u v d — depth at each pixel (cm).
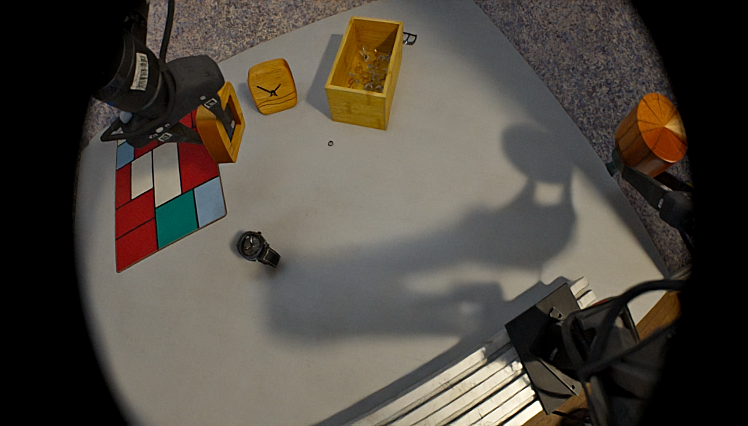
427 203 56.3
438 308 49.2
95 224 56.1
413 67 69.5
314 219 55.5
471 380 41.4
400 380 45.2
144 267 52.5
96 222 56.3
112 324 48.2
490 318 48.4
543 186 57.2
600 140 58.0
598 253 51.9
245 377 45.5
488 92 66.3
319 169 59.5
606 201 55.8
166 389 44.5
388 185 57.9
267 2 66.7
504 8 70.0
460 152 60.4
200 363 46.2
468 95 66.0
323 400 44.3
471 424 39.3
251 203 57.0
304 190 57.8
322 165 59.9
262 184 58.5
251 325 48.6
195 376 45.4
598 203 55.6
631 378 10.6
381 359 46.4
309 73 69.5
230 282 51.3
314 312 49.3
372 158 60.2
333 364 46.3
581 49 54.2
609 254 51.7
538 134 61.9
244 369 46.0
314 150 61.2
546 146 60.7
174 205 57.1
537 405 39.7
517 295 49.6
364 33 66.4
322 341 47.6
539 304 44.5
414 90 66.8
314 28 75.9
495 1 71.9
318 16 76.2
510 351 42.6
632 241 52.5
